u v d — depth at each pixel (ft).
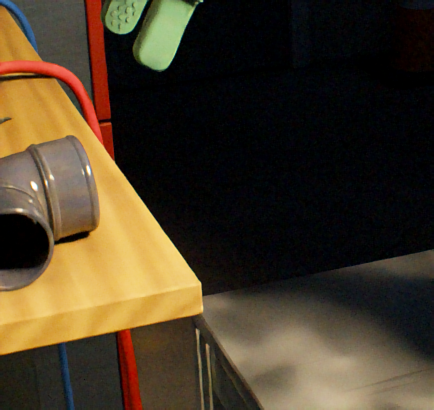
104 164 2.785
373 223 8.662
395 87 11.239
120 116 10.788
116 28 2.071
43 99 3.204
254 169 9.612
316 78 11.575
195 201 9.089
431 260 3.123
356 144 10.030
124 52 11.217
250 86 11.419
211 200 9.098
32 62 3.333
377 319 2.859
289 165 9.666
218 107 10.924
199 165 9.717
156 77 11.415
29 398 2.656
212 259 8.222
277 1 11.596
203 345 2.916
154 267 2.315
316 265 8.102
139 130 10.460
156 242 2.412
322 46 11.931
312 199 9.065
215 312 2.910
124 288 2.241
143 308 2.229
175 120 10.656
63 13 4.481
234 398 2.755
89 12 4.526
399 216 8.755
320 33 11.875
